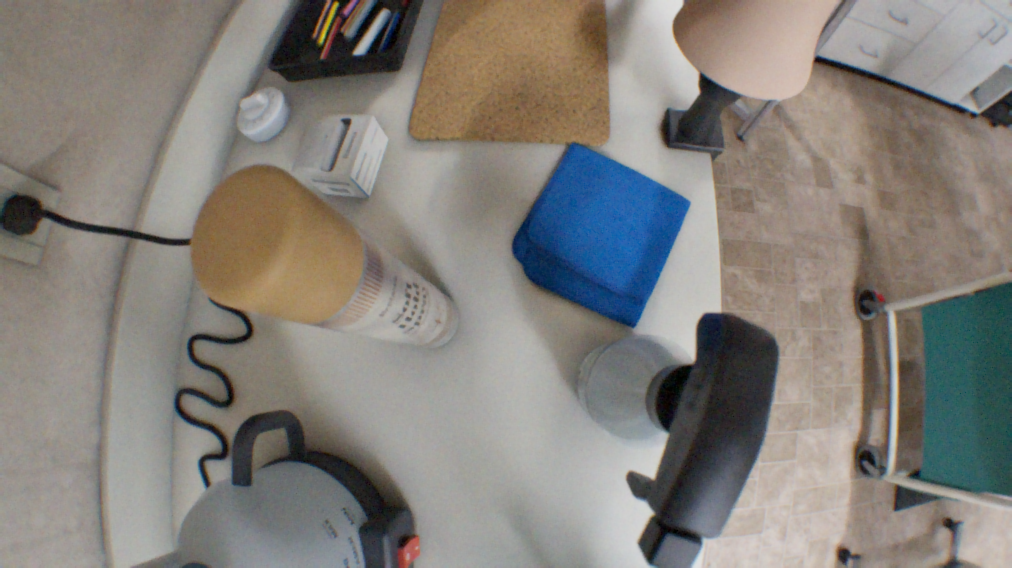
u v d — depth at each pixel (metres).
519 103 0.392
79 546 0.181
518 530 0.296
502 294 0.348
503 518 0.299
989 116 1.226
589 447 0.312
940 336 0.745
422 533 0.297
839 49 1.234
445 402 0.327
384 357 0.339
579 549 0.289
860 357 1.098
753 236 1.230
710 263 0.346
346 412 0.327
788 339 1.136
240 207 0.111
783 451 1.045
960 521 0.801
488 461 0.313
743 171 1.292
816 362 1.109
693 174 0.369
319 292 0.131
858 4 0.992
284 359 0.342
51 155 0.188
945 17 0.852
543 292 0.347
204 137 0.362
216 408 0.331
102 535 0.212
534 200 0.369
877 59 1.204
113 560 0.205
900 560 0.872
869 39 1.124
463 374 0.332
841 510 0.967
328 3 0.456
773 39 0.198
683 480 0.104
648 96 0.395
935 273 1.147
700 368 0.130
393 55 0.389
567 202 0.361
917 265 1.162
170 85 0.310
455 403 0.326
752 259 1.210
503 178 0.377
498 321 0.342
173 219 0.332
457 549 0.293
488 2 0.438
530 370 0.331
